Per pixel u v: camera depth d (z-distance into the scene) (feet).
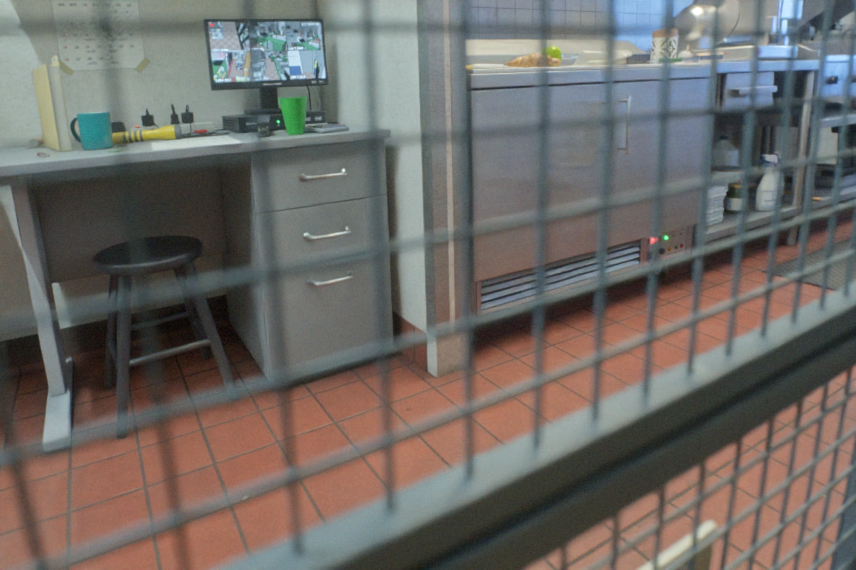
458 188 5.077
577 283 6.305
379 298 0.819
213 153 4.489
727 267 7.878
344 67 6.221
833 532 3.238
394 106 5.342
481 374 5.354
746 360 1.310
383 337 0.833
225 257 6.306
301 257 5.083
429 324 5.311
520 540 0.973
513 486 0.968
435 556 0.924
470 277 0.896
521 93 5.277
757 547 1.579
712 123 1.149
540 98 0.915
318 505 3.752
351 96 6.163
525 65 5.774
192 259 4.854
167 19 5.926
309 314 5.217
